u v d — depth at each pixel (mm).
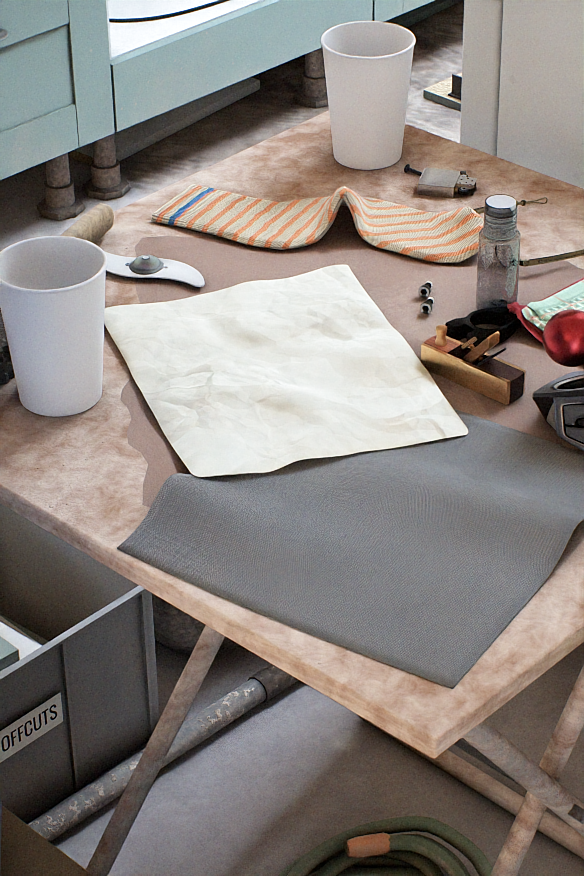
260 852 2216
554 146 2106
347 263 1827
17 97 3176
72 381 1610
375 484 1532
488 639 1391
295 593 1435
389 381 1654
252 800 2282
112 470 1566
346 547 1474
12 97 3169
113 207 3463
